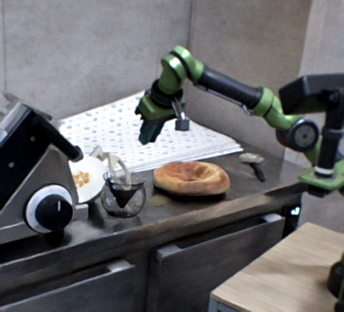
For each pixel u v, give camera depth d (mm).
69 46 2029
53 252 1415
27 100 2016
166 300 1761
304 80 935
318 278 1608
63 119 2077
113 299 1629
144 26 2174
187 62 1226
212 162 1980
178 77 1236
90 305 1586
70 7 1976
